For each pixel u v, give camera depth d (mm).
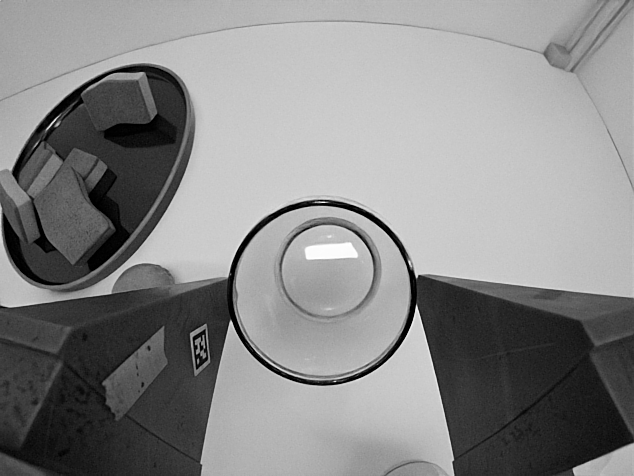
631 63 281
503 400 50
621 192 323
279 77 365
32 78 381
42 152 283
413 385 250
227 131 336
